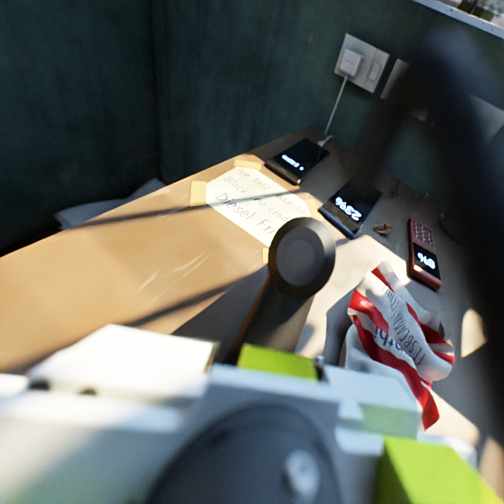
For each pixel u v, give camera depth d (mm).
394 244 352
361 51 502
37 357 138
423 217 452
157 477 54
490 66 440
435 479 61
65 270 175
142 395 64
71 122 740
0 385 65
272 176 367
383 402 92
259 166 373
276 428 56
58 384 60
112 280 182
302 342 199
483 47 435
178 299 189
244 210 289
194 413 60
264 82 683
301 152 448
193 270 211
